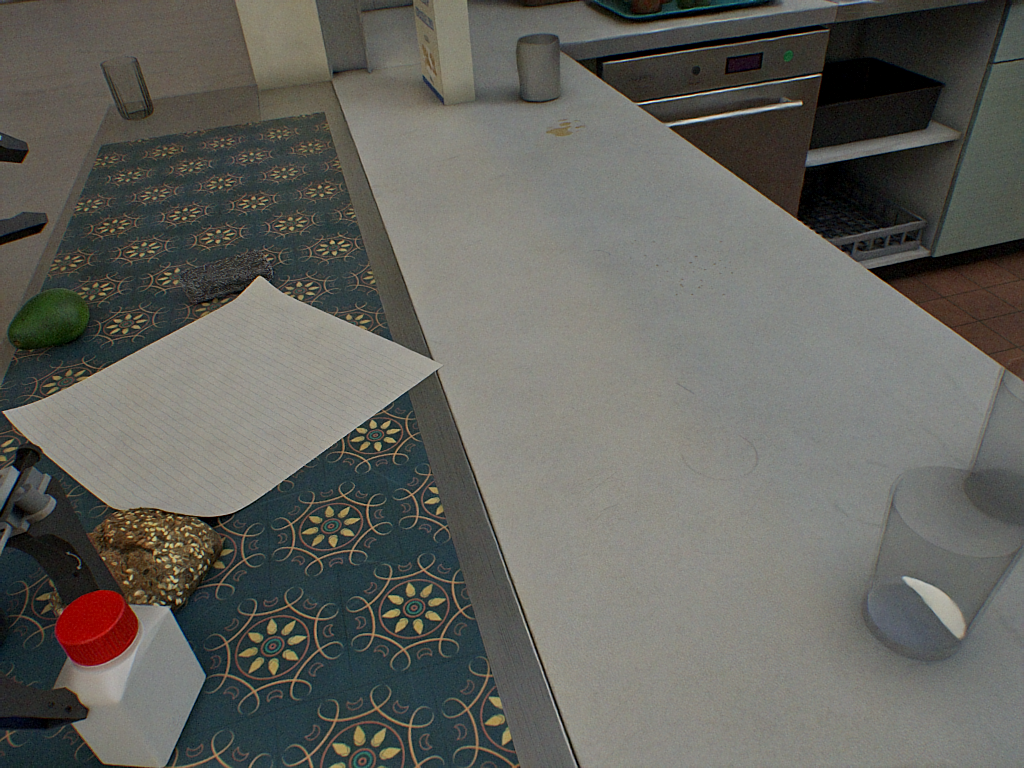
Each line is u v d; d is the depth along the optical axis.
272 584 0.557
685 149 1.171
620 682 0.479
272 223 1.052
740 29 1.813
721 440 0.649
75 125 2.099
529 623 0.519
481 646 0.505
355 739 0.460
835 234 2.592
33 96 2.033
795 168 2.089
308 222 1.047
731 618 0.511
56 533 0.432
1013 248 2.660
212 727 0.472
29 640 0.532
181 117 1.462
